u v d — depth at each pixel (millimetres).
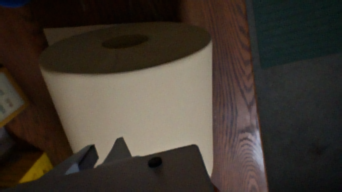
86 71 208
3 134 542
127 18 372
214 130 454
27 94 484
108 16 376
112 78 202
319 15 1123
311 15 1128
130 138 234
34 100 489
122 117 221
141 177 90
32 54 434
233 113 428
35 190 100
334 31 1146
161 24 348
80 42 298
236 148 467
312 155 1537
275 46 1227
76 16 385
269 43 1225
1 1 289
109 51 255
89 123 233
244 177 502
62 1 376
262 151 461
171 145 250
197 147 104
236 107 421
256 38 1227
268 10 1148
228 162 489
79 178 101
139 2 357
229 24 352
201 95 254
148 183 85
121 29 344
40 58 256
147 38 289
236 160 482
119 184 89
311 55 1221
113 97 211
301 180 1658
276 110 1416
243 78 391
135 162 103
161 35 293
